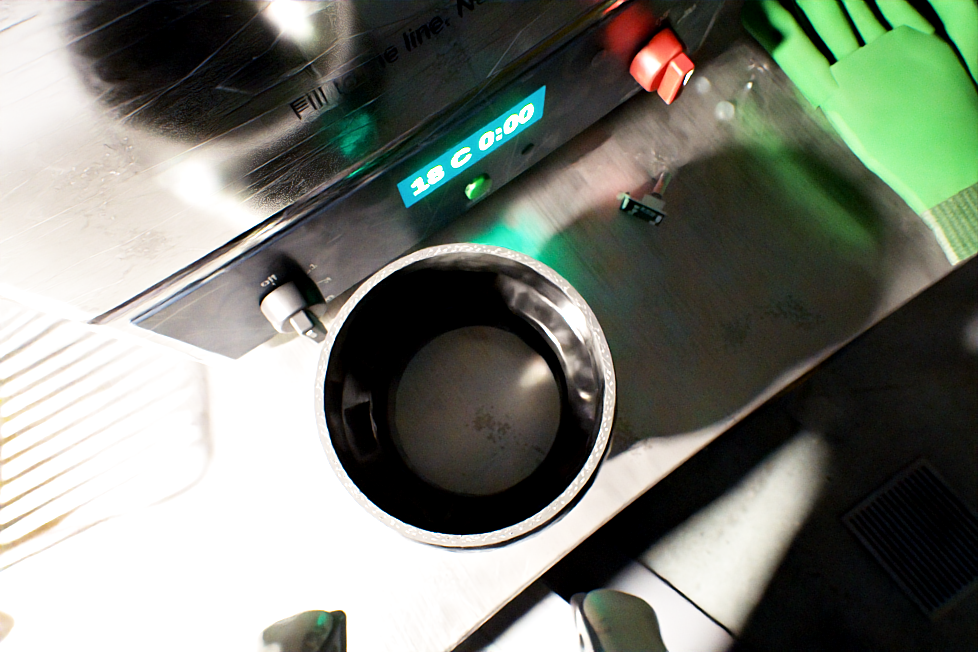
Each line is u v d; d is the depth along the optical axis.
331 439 0.240
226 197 0.218
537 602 0.465
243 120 0.193
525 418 0.348
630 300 0.364
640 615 0.097
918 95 0.350
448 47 0.224
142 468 0.345
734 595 1.163
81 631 0.328
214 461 0.345
